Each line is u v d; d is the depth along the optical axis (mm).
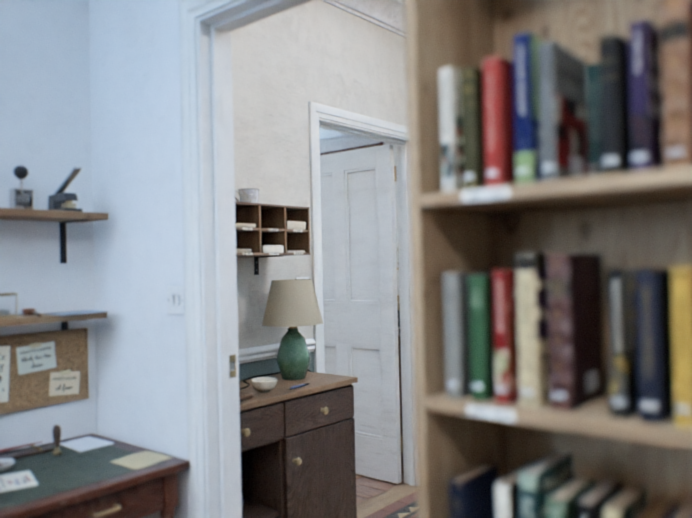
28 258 2079
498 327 968
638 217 1074
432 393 1042
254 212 2525
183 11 1885
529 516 939
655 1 1055
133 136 2084
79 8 2231
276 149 2934
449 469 1076
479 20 1194
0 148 2021
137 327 2077
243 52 2797
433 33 1071
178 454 1942
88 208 2238
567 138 944
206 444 1856
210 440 1861
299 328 3019
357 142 7165
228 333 1921
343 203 4052
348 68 3341
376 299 3909
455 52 1125
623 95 875
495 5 1237
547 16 1172
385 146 3840
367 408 3959
